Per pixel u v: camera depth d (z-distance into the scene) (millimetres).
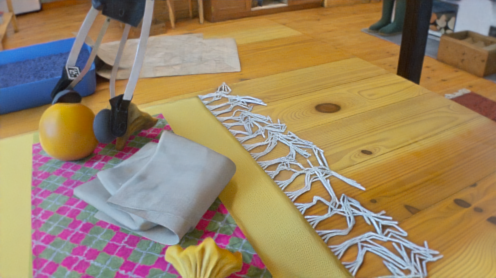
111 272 292
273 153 445
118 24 4096
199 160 380
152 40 863
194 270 262
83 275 289
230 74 664
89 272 292
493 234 317
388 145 452
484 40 2752
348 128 490
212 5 3827
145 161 403
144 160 404
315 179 396
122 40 418
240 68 683
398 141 459
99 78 674
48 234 329
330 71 664
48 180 400
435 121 499
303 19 3960
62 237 325
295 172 412
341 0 4503
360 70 665
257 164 424
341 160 428
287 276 291
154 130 489
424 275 283
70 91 440
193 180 354
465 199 360
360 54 2955
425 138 462
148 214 322
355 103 552
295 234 330
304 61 710
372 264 299
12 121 540
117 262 301
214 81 639
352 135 474
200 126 503
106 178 374
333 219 347
